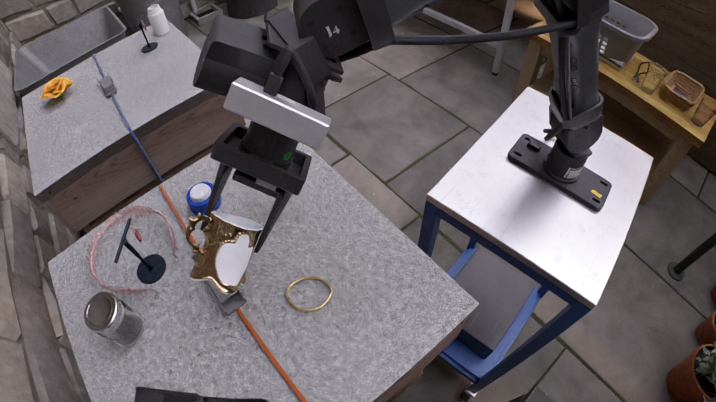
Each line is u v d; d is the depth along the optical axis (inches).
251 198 23.59
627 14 55.54
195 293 19.99
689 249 57.54
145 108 29.64
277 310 19.39
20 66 61.23
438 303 19.36
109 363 17.60
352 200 23.25
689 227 60.25
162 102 29.91
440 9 106.28
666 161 54.59
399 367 17.59
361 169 69.77
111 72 33.86
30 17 77.46
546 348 50.05
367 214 22.64
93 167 27.37
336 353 18.06
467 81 84.53
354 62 89.73
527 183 23.76
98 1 87.30
